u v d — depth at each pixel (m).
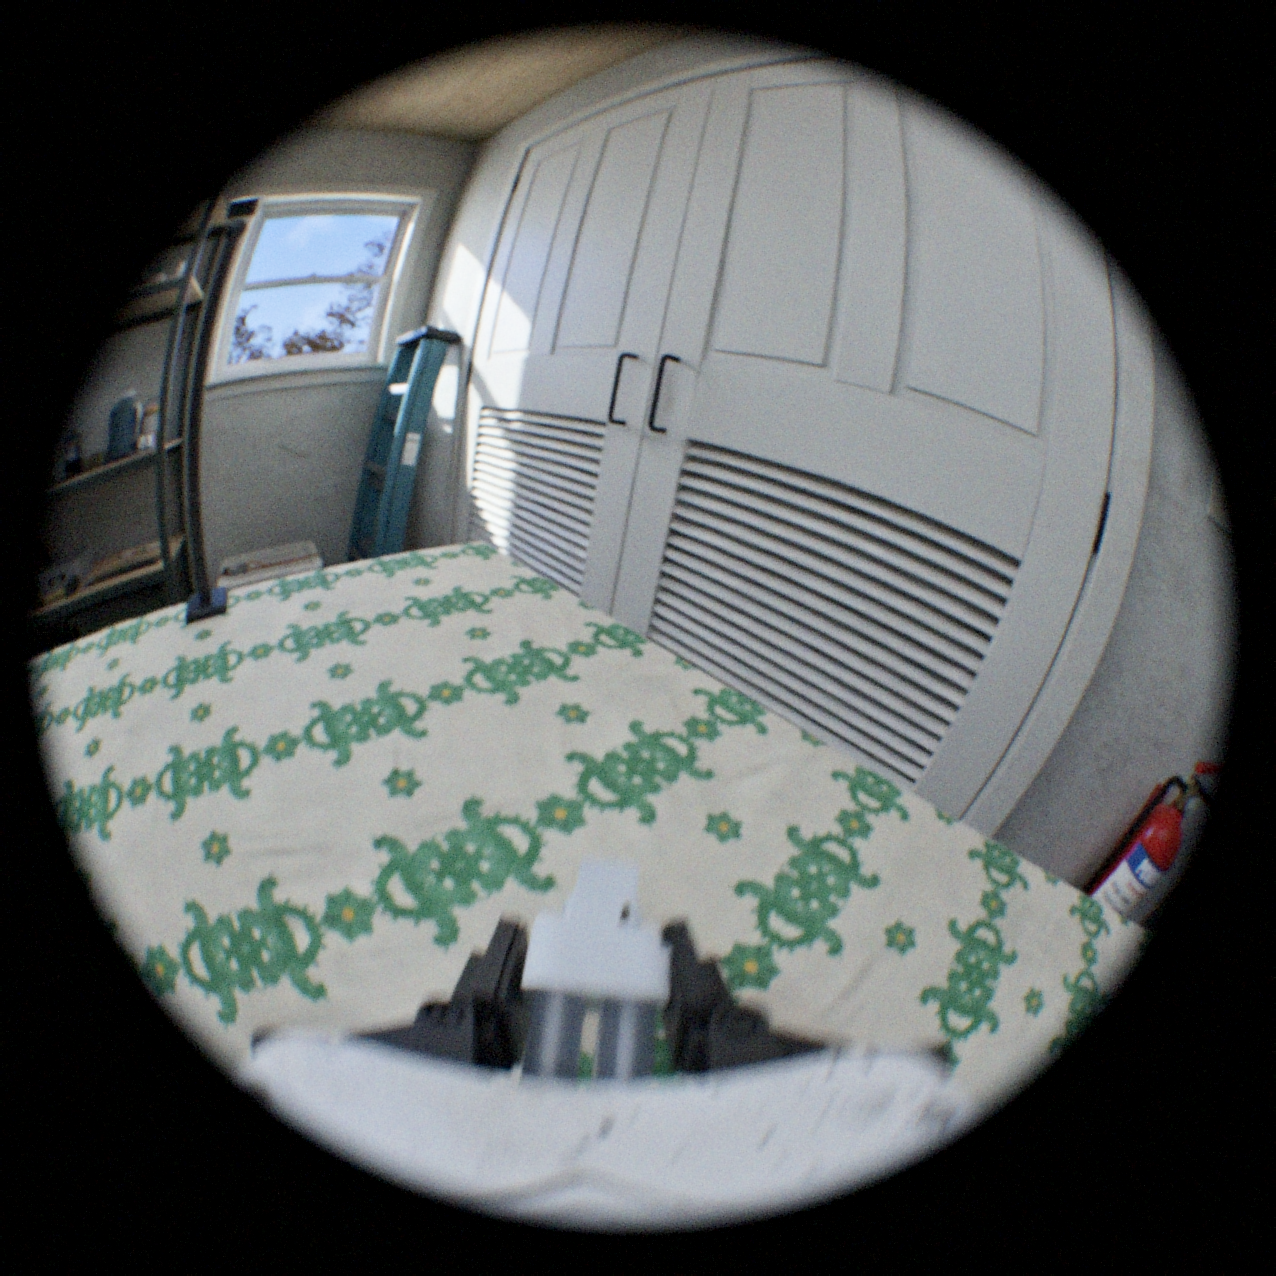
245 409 1.175
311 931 0.140
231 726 0.235
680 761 0.322
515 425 1.206
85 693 0.159
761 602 0.808
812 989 0.164
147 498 0.931
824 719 0.743
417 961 0.151
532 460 1.181
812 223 0.500
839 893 0.224
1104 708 0.364
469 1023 0.057
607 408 0.935
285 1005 0.095
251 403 1.185
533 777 0.283
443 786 0.258
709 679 0.432
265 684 0.288
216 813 0.169
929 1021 0.128
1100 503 0.331
